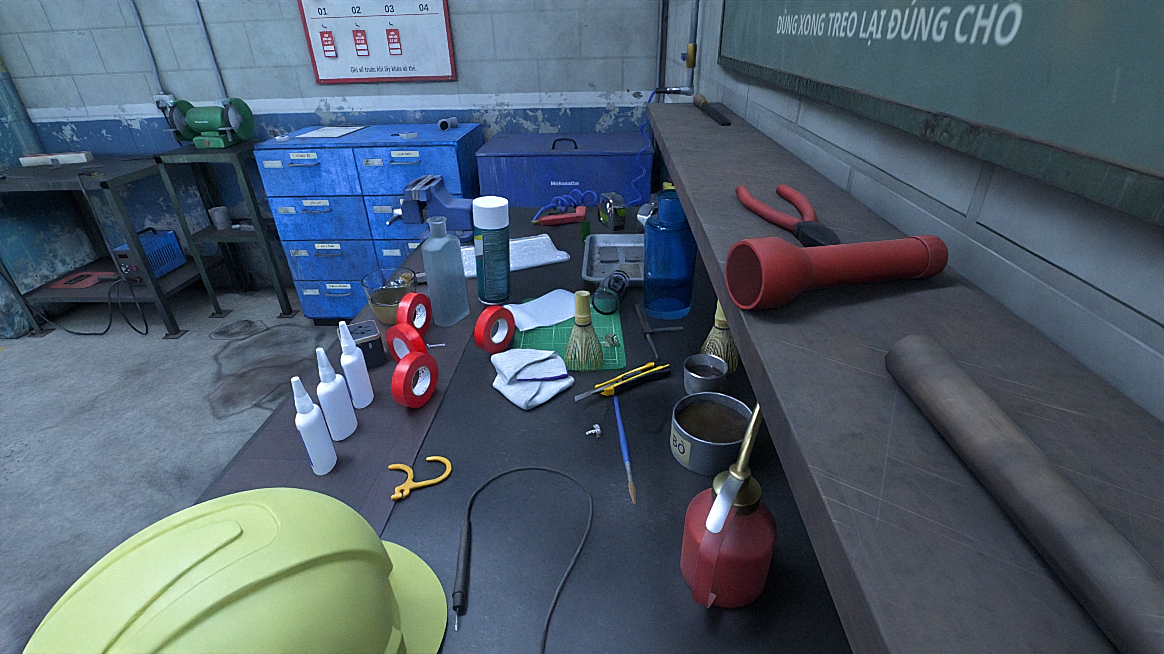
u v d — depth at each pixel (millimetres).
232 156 2426
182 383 2303
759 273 305
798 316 320
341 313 2633
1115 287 255
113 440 1981
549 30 2416
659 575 489
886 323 310
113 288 2675
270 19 2446
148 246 2676
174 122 2465
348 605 351
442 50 2466
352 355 681
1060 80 270
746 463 424
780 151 731
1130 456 211
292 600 324
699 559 405
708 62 1359
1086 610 149
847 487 202
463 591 467
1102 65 246
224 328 2732
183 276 2788
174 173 2839
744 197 506
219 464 1861
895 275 343
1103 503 191
